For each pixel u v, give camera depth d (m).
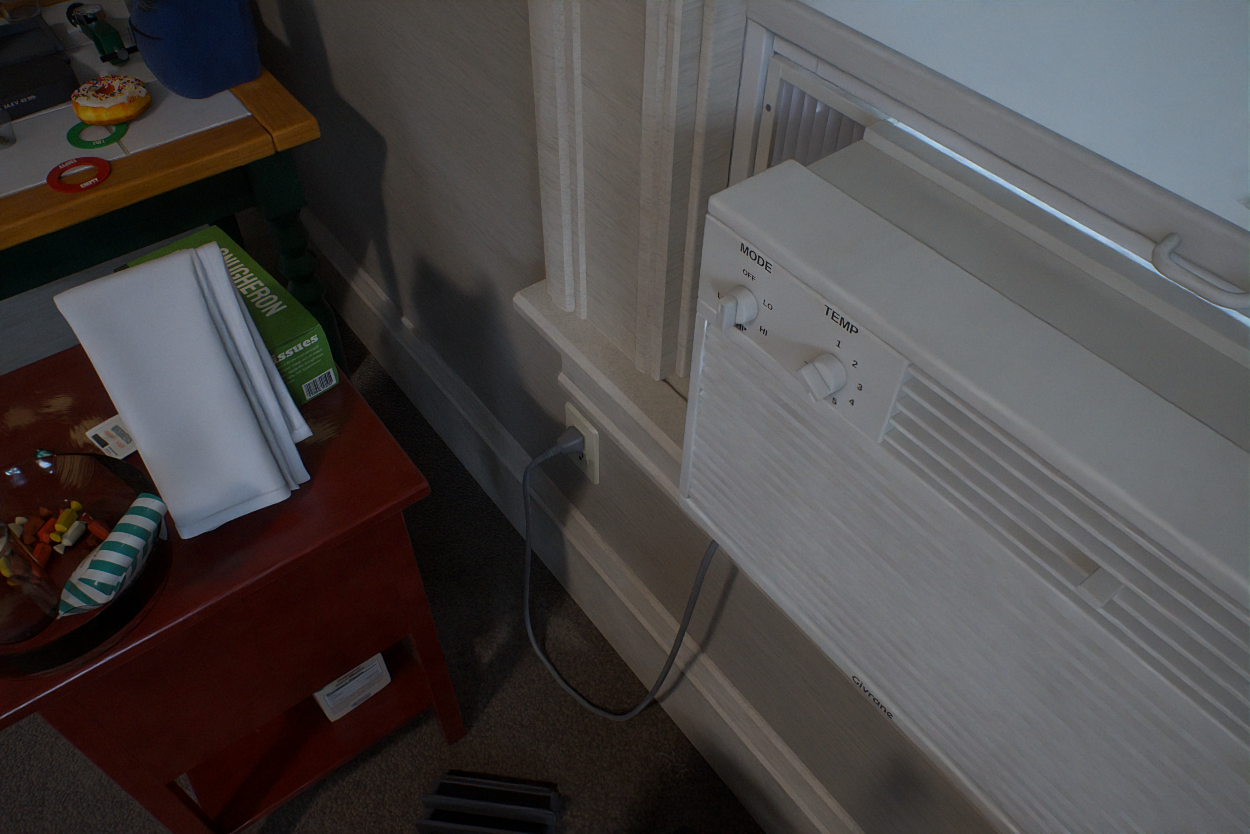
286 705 1.045
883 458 0.558
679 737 1.400
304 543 0.830
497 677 1.462
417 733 1.401
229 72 1.195
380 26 1.150
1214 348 0.499
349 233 1.720
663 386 0.949
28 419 0.926
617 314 0.951
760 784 1.236
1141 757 0.497
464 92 1.042
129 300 0.756
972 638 0.571
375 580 1.003
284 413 0.856
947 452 0.522
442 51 1.039
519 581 1.579
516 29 0.885
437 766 1.368
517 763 1.372
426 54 1.078
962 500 0.520
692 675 1.253
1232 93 0.430
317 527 0.842
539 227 1.044
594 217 0.897
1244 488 0.429
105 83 1.162
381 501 0.862
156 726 0.924
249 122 1.158
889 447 0.555
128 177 1.077
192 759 0.997
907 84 0.566
